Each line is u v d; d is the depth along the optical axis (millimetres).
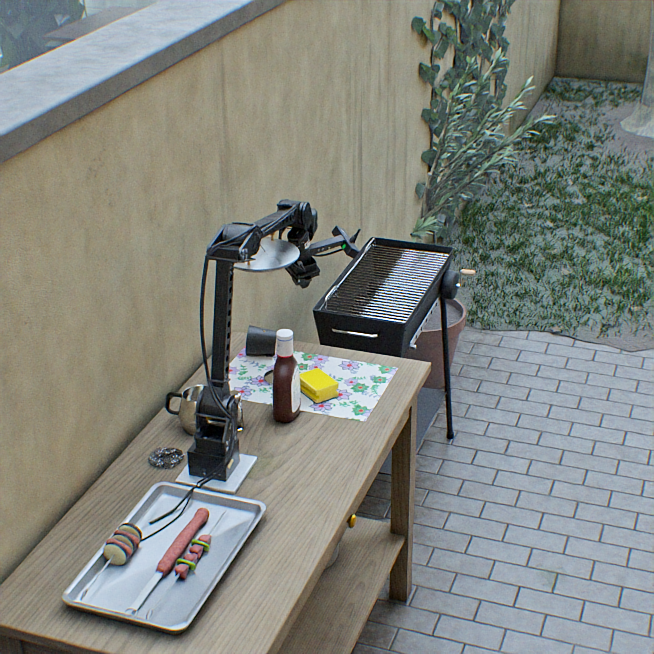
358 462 2797
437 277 3820
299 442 2877
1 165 2237
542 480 4093
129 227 2759
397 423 2956
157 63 2725
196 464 2720
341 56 4011
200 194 3103
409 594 3566
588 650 3349
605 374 4738
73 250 2535
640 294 5299
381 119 4574
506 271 5615
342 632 3071
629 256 5738
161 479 2746
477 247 5849
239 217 3377
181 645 2255
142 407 2968
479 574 3652
